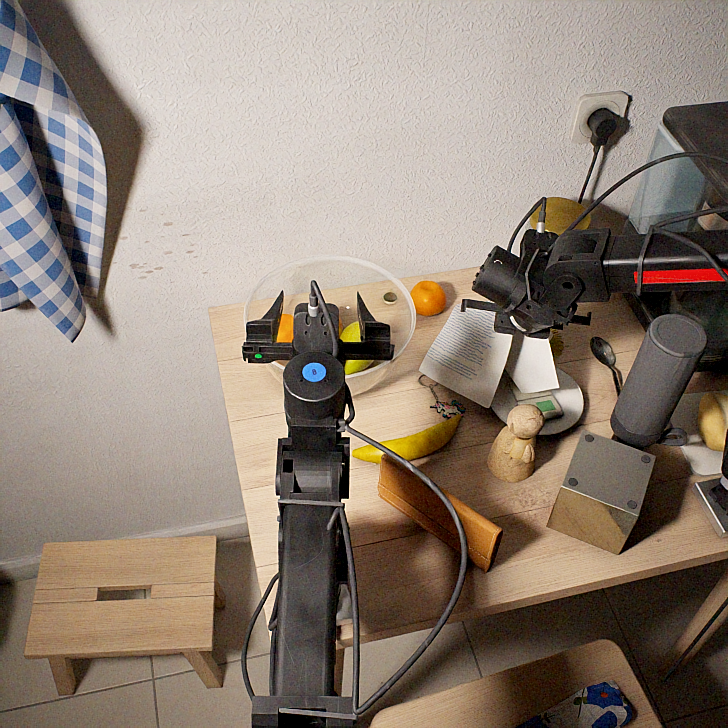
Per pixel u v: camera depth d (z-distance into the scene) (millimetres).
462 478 1202
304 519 826
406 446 1194
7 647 1786
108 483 1720
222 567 1923
